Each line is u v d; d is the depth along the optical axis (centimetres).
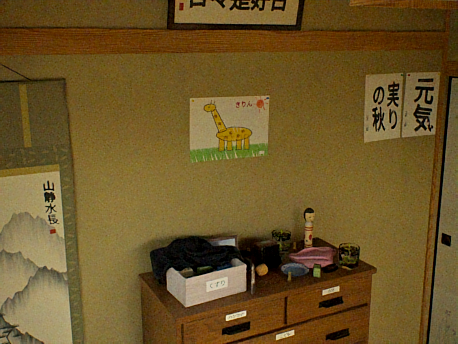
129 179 211.6
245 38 221.5
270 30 223.9
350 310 223.8
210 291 196.5
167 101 212.6
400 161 278.8
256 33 223.4
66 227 202.6
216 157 227.7
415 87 273.2
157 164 215.9
